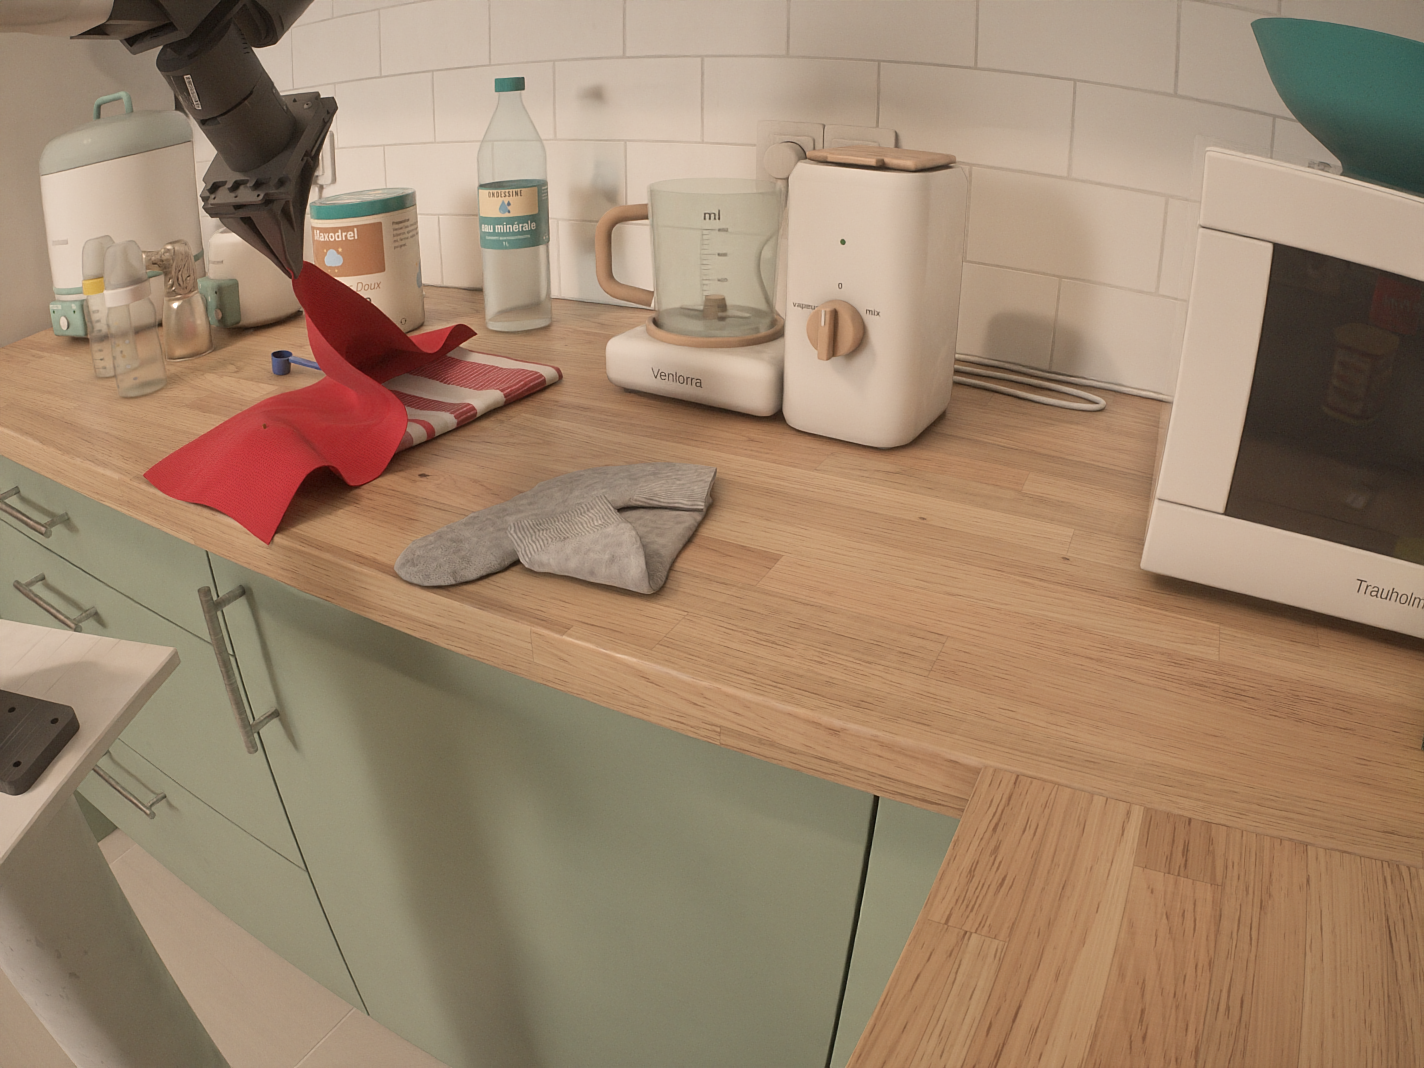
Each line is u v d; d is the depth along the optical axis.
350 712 0.727
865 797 0.510
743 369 0.771
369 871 0.843
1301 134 0.706
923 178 0.649
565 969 0.745
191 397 0.876
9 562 1.083
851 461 0.721
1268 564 0.502
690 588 0.556
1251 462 0.492
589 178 1.082
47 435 0.797
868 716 0.451
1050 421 0.808
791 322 0.733
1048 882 0.350
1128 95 0.774
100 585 0.910
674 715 0.495
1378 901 0.313
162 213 1.097
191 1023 0.585
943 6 0.818
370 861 0.831
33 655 0.501
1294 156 0.606
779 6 0.892
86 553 0.899
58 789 0.400
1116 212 0.830
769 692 0.468
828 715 0.452
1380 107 0.435
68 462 0.753
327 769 0.791
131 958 0.517
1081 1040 0.280
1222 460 0.494
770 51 0.919
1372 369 0.434
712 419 0.796
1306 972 0.289
